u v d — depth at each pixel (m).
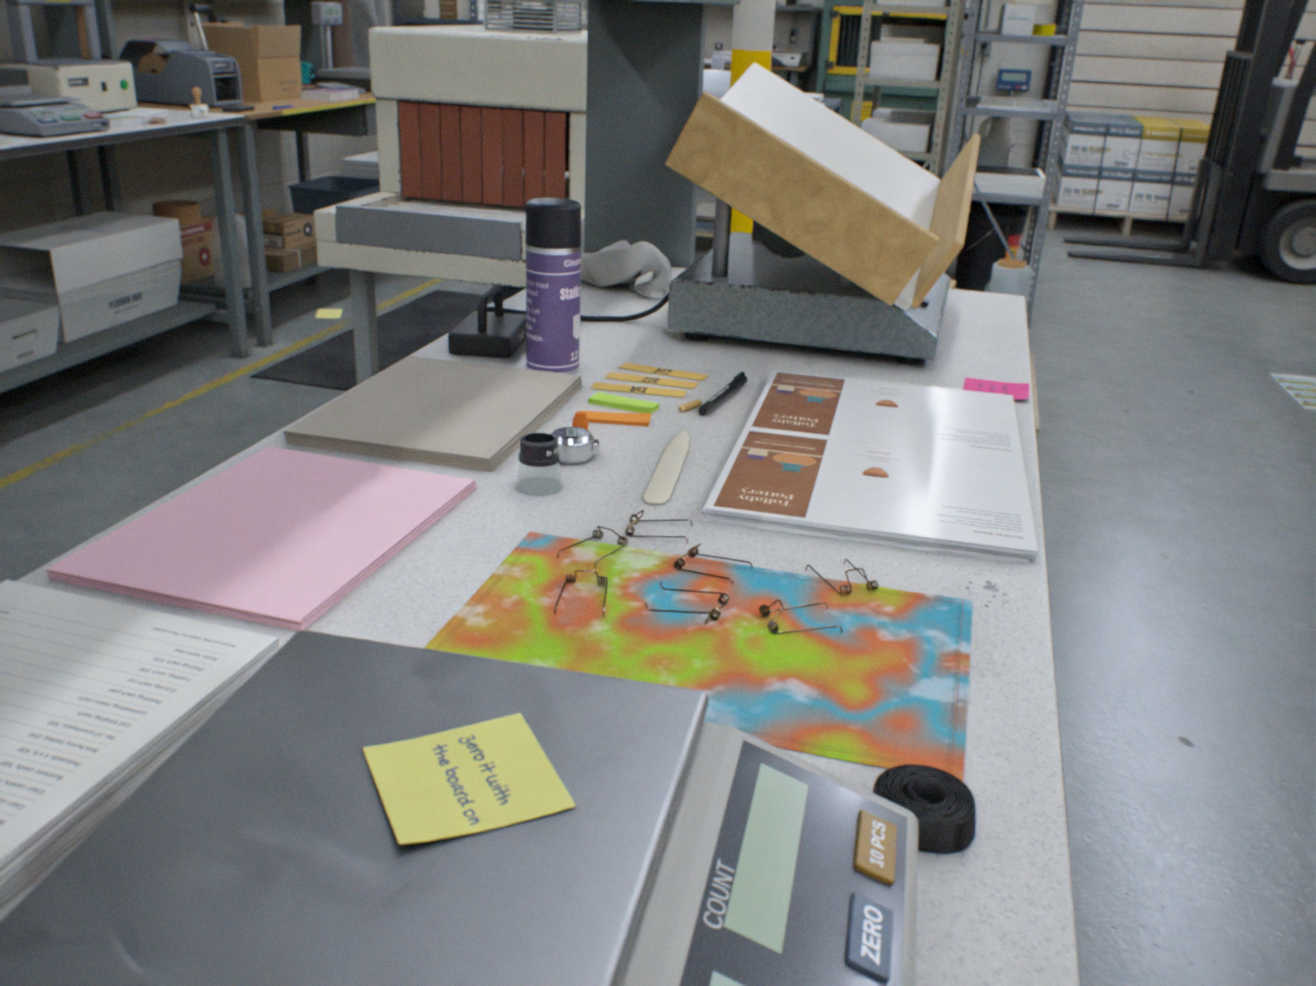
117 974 0.410
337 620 0.827
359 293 2.621
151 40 4.256
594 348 1.495
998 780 0.686
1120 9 8.382
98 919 0.433
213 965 0.415
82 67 3.835
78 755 0.624
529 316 1.361
